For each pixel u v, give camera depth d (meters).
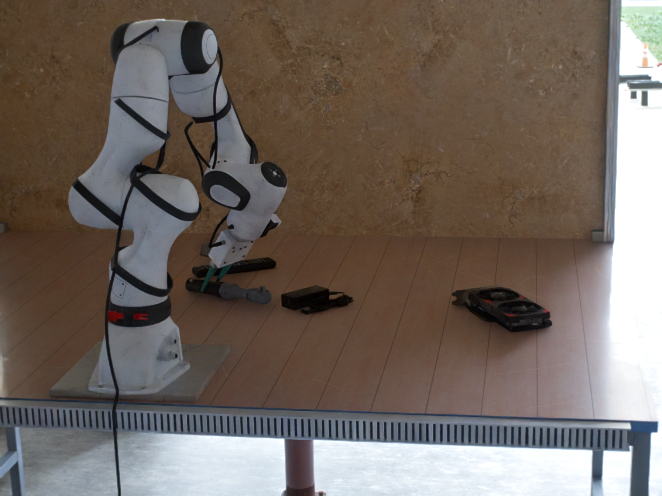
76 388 2.396
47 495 4.045
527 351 2.583
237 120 2.807
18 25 3.562
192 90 2.606
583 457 4.233
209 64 2.484
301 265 3.269
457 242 3.461
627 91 11.879
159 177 2.381
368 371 2.492
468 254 3.336
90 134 3.610
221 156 2.797
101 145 3.613
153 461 4.287
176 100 2.645
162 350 2.420
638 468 2.249
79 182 2.403
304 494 3.899
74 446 4.424
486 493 3.988
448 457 4.262
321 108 3.488
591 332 2.690
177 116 3.557
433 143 3.464
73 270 3.274
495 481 4.071
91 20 3.526
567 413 2.256
